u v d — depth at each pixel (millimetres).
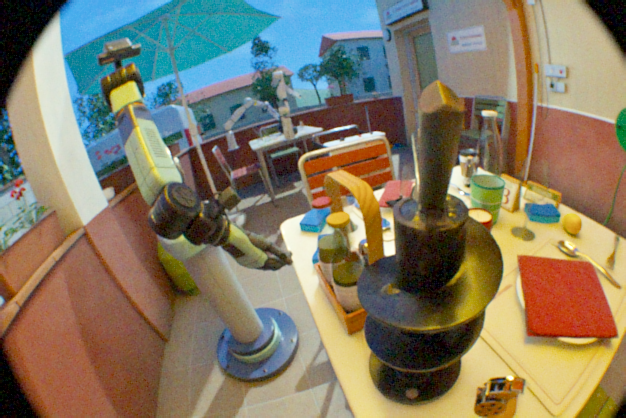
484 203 493
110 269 962
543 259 345
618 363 445
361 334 363
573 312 233
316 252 536
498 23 1444
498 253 172
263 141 2661
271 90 12883
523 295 304
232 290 943
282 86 2101
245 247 426
